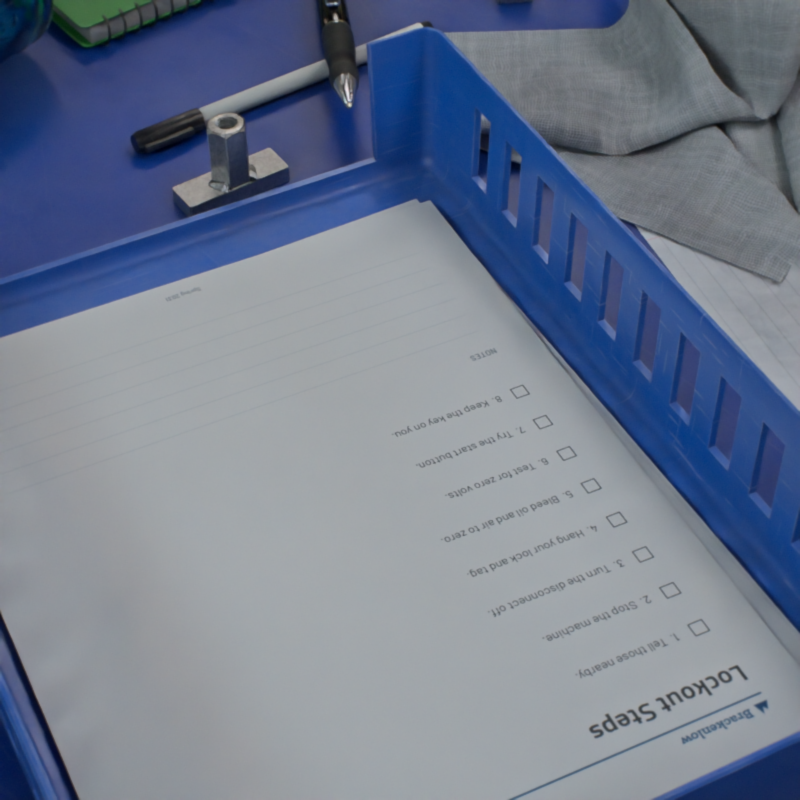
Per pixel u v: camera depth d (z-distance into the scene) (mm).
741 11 780
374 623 604
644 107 798
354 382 683
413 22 862
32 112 821
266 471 653
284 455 658
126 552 629
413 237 740
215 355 695
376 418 670
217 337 702
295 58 845
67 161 795
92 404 679
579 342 701
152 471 655
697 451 649
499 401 674
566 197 682
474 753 568
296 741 573
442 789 559
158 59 847
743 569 618
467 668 591
